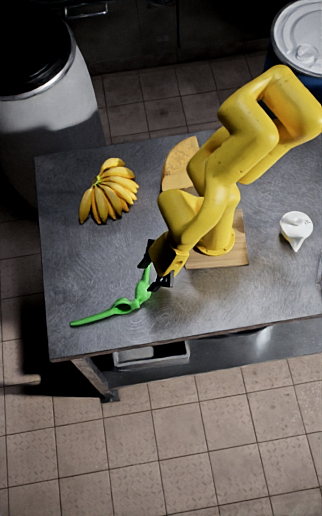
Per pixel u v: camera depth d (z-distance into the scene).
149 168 1.708
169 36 2.797
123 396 2.307
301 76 2.083
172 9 2.643
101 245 1.602
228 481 2.159
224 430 2.239
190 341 2.192
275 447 2.206
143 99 2.959
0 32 1.894
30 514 2.130
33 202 2.455
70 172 1.710
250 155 1.097
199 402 2.289
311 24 2.143
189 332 1.486
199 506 2.125
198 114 2.906
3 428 2.267
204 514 2.113
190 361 2.159
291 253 1.574
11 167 2.190
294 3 2.187
